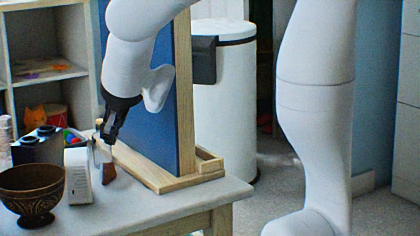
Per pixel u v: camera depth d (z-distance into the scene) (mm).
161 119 1245
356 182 2303
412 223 2120
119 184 1252
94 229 1079
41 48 2939
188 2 824
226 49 2224
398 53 2275
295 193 2369
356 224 2127
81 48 2724
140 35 875
